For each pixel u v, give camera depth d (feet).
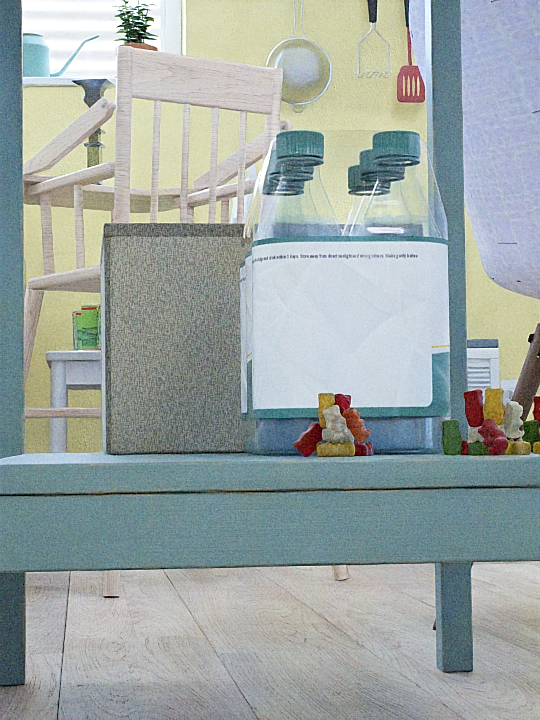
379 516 2.830
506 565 10.476
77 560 2.766
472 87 6.774
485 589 8.837
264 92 9.694
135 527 2.780
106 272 4.611
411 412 3.446
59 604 8.327
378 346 3.447
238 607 8.056
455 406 5.767
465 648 5.727
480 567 10.341
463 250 5.799
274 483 2.805
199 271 4.643
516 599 8.271
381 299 3.452
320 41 14.508
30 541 2.758
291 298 3.442
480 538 2.848
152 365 4.614
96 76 14.804
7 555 2.753
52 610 8.033
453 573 5.735
